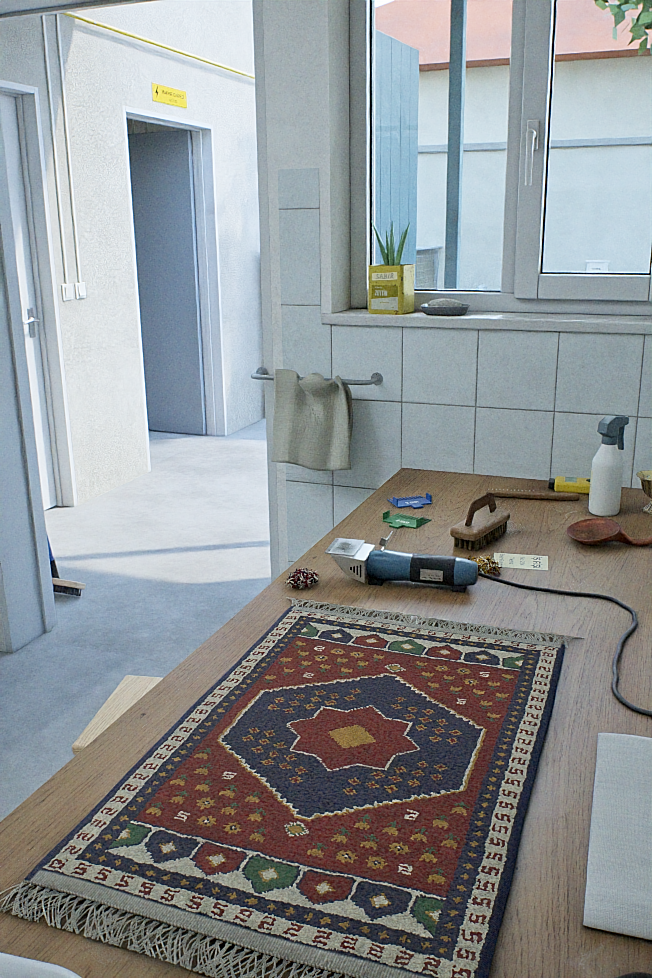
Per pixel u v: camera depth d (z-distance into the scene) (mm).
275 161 2269
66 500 4765
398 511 2007
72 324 4592
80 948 789
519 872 878
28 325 4431
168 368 6324
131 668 2997
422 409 2309
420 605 1507
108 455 5008
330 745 1083
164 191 5949
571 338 2123
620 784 1006
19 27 4013
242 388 6534
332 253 2296
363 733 1108
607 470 1921
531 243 2214
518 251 2231
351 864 879
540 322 2129
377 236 2288
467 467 2309
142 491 5032
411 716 1146
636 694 1211
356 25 2241
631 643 1359
